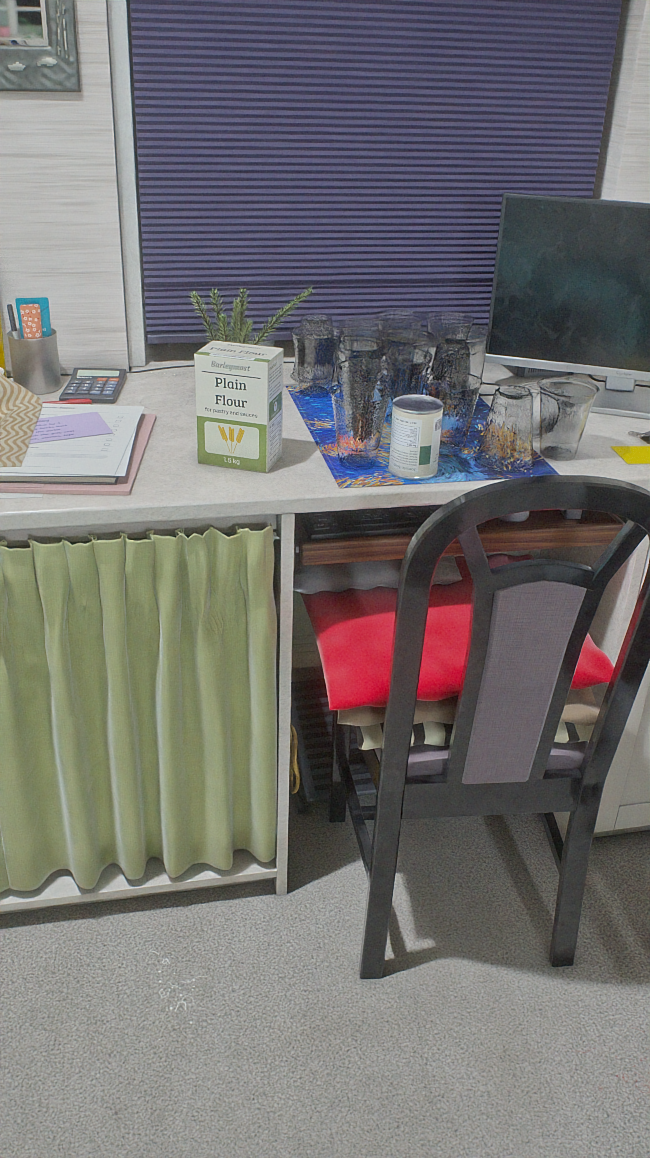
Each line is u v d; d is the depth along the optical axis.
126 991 1.641
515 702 1.393
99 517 1.380
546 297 1.776
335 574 1.660
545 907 1.830
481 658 1.338
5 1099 1.466
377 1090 1.500
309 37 1.717
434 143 1.849
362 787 2.040
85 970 1.675
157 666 1.548
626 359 1.789
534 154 1.897
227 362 1.425
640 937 1.774
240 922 1.778
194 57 1.697
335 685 1.457
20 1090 1.479
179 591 1.472
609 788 1.873
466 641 1.521
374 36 1.736
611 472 1.542
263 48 1.709
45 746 1.610
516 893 1.858
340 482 1.470
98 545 1.391
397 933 1.767
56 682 1.490
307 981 1.671
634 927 1.794
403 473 1.484
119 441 1.530
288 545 1.469
